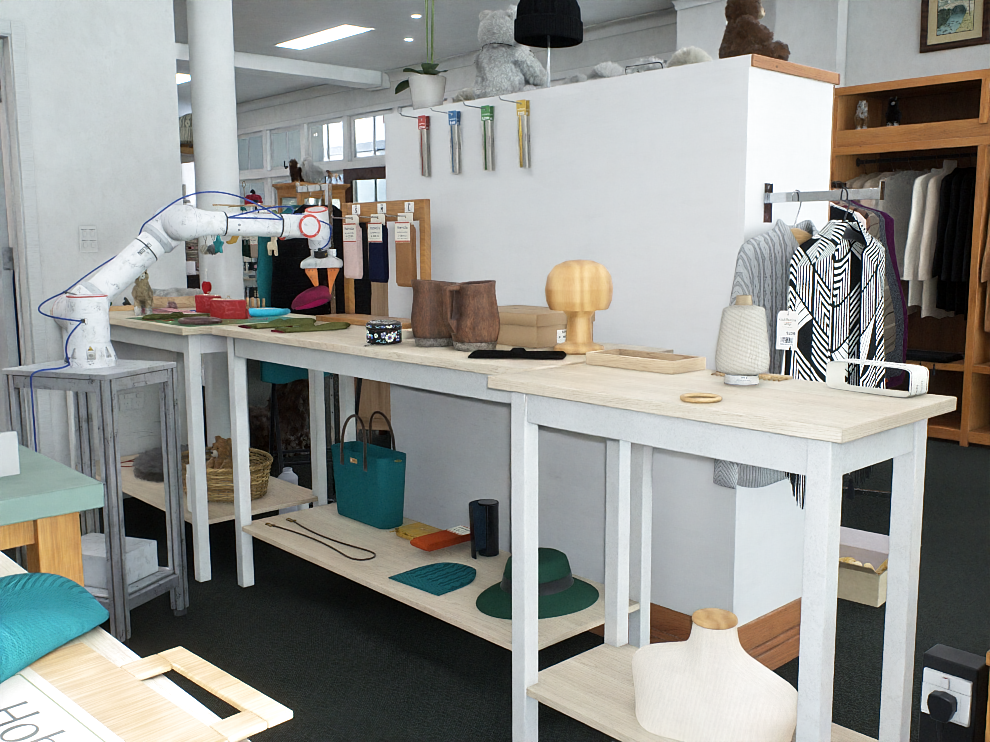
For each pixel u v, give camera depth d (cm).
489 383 202.9
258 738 231.5
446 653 278.7
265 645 284.8
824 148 262.7
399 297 347.1
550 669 218.5
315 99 1186.2
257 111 1290.4
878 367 248.4
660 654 197.1
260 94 1229.9
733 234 242.6
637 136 261.7
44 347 418.4
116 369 282.5
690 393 173.6
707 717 185.0
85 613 70.4
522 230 297.7
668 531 267.2
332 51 954.1
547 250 290.7
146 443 455.0
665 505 267.0
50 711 57.1
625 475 225.9
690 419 165.8
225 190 467.2
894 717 180.2
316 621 302.6
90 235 427.4
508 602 252.3
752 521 256.1
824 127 261.6
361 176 1094.9
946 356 555.6
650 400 171.8
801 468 155.5
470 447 326.1
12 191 411.9
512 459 205.1
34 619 63.6
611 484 226.4
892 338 398.5
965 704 154.9
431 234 330.3
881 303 246.2
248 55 958.6
